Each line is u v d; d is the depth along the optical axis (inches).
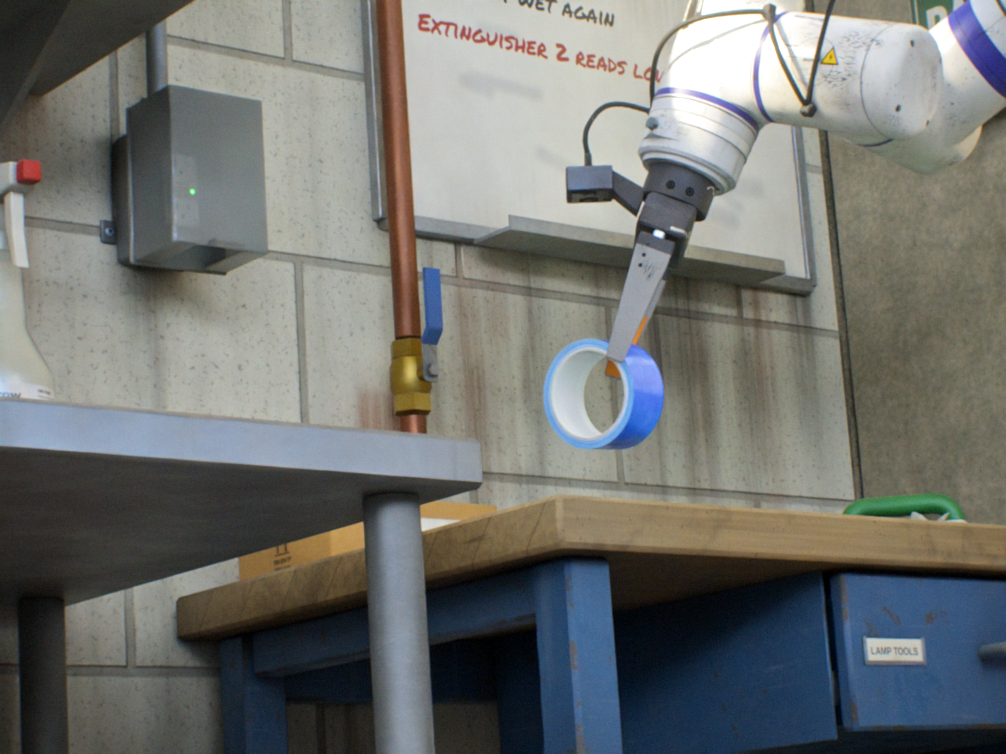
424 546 74.47
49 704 78.62
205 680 86.21
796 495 107.75
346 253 94.54
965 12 84.68
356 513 67.28
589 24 105.23
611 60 105.61
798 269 110.39
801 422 109.00
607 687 70.68
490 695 90.77
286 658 82.34
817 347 110.78
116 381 86.59
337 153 95.34
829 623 78.76
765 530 74.74
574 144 103.05
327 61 96.04
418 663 63.44
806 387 109.71
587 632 70.65
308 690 85.62
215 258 87.82
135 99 89.77
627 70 106.11
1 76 80.81
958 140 86.39
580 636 70.44
